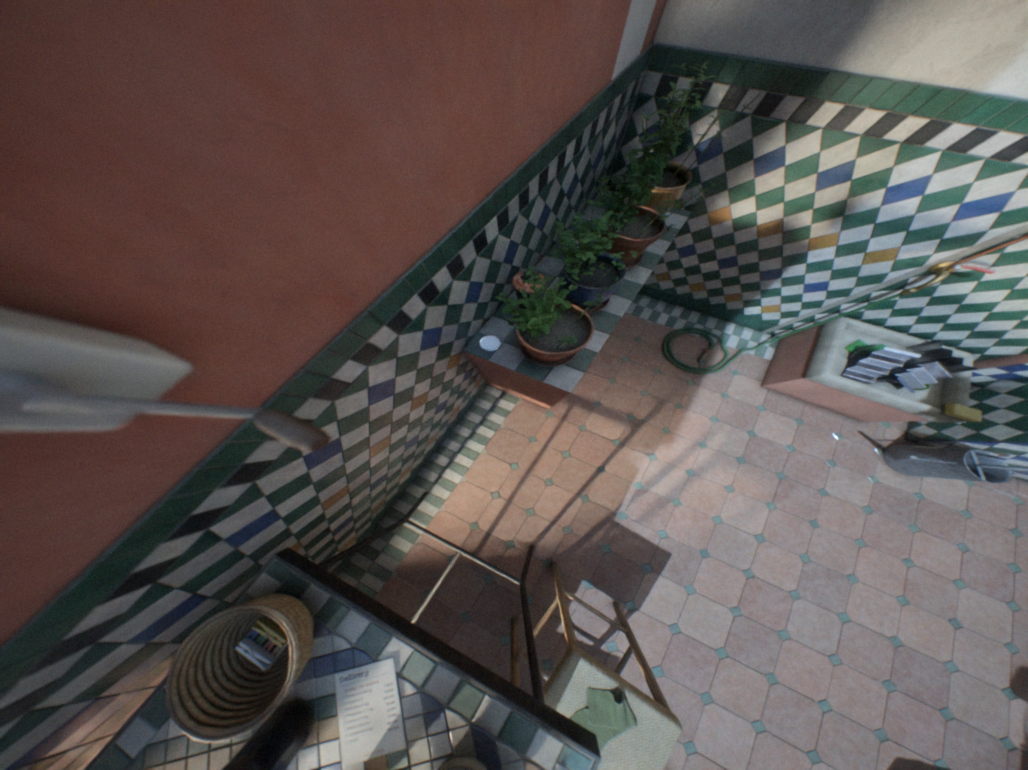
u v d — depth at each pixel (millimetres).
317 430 227
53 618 264
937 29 497
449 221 415
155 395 181
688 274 1267
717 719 896
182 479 296
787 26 556
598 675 629
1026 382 1003
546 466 1209
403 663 417
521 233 646
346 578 1068
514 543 1101
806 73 598
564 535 1107
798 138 698
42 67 124
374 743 385
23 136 129
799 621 985
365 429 567
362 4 198
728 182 853
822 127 665
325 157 234
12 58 118
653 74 696
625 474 1188
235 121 181
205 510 341
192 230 193
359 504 803
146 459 255
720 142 770
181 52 150
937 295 916
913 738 869
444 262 460
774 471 1178
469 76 303
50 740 349
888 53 539
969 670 926
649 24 582
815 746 869
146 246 180
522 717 392
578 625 996
